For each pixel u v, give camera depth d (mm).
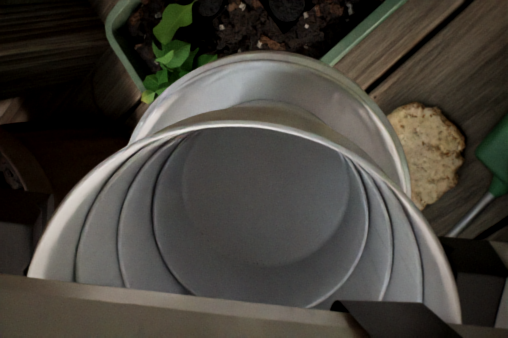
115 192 161
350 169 208
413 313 100
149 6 623
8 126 647
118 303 96
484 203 513
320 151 223
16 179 628
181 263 207
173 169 210
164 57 537
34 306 94
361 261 193
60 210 128
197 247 223
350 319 99
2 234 135
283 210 227
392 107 561
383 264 173
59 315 93
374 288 175
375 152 225
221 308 98
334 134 139
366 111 221
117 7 629
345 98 223
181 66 575
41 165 611
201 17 595
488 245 145
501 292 135
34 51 646
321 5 525
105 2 713
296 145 224
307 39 539
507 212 523
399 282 161
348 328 96
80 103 754
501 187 500
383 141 222
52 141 644
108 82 727
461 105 530
